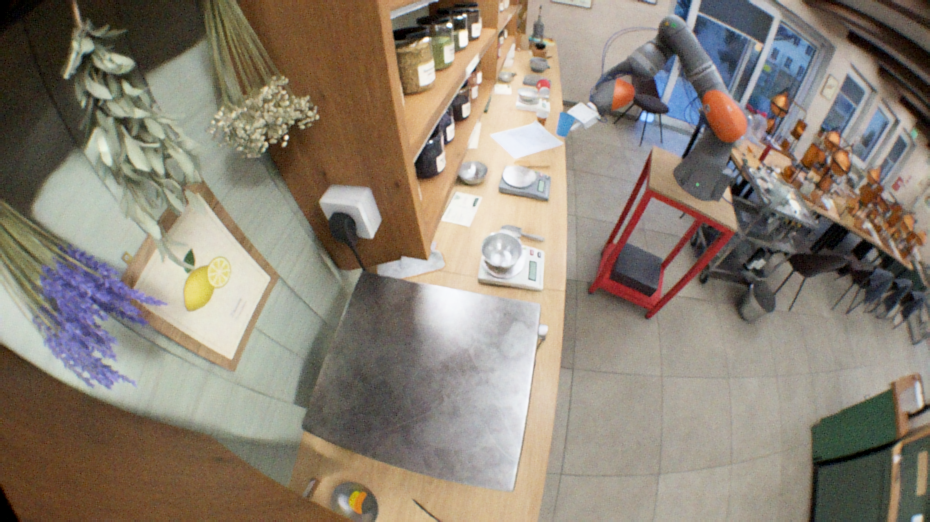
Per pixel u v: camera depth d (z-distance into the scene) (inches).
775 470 36.64
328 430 13.75
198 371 11.56
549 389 26.20
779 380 51.67
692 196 41.50
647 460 46.85
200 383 11.59
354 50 10.19
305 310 23.09
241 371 15.37
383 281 19.78
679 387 55.91
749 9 63.38
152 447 5.37
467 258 35.29
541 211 39.90
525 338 17.43
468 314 18.40
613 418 53.45
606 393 56.92
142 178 4.51
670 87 112.49
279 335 19.69
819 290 67.82
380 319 18.11
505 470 12.88
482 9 33.13
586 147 110.65
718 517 34.34
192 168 6.09
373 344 17.09
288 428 20.34
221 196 12.87
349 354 16.63
